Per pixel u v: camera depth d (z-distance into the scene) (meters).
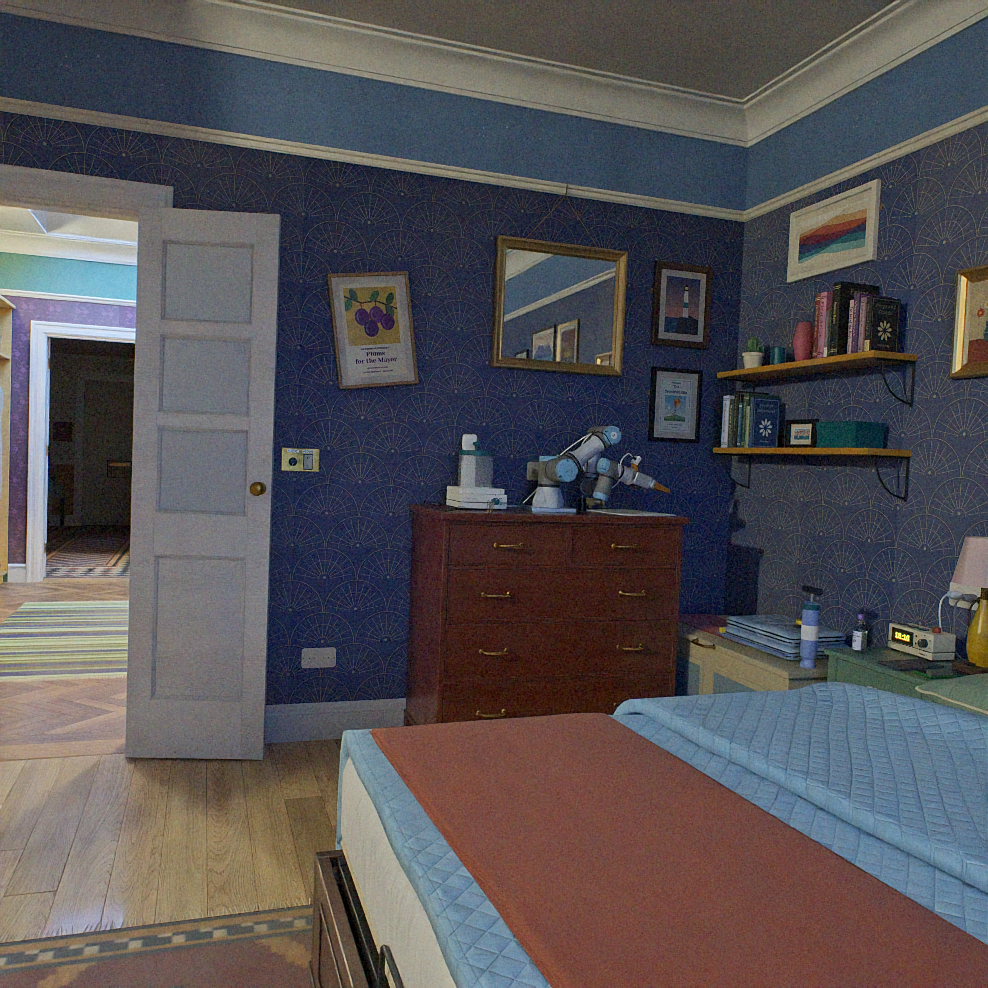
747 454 3.983
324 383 3.472
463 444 3.521
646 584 3.413
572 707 3.338
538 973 0.967
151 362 3.159
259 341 3.179
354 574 3.552
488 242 3.659
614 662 3.386
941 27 2.954
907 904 1.134
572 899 1.107
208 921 2.134
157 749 3.223
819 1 3.027
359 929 1.529
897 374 3.132
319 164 3.420
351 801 1.634
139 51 3.193
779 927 1.060
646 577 3.411
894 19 3.060
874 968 0.980
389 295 3.507
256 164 3.344
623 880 1.163
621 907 1.092
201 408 3.191
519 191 3.691
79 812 2.742
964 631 2.829
